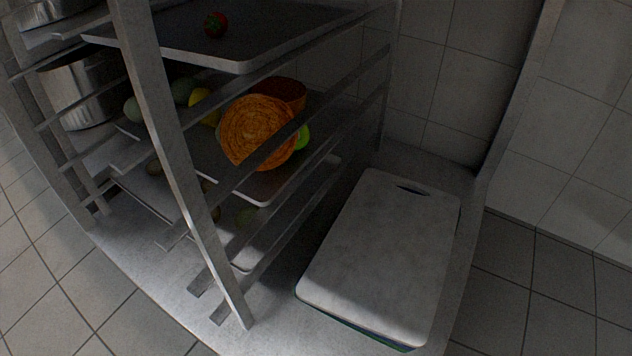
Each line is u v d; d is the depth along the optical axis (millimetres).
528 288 611
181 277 506
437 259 505
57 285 585
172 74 999
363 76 773
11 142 1024
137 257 529
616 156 516
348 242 533
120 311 562
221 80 689
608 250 641
